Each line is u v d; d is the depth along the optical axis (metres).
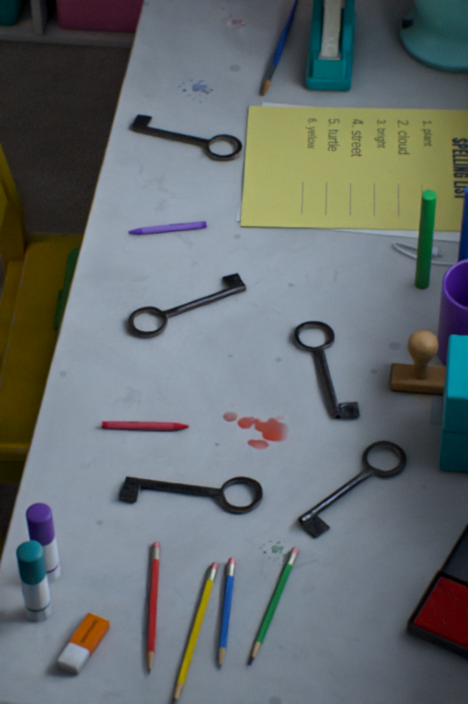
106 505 1.868
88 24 3.578
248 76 2.334
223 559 1.819
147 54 2.368
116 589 1.797
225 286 2.079
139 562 1.818
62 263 2.540
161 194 2.186
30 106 3.459
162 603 1.785
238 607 1.780
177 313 2.044
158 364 1.999
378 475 1.886
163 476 1.892
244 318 2.044
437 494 1.871
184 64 2.353
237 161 2.224
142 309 2.047
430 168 2.206
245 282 2.083
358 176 2.198
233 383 1.978
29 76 3.520
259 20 2.413
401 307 2.052
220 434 1.930
